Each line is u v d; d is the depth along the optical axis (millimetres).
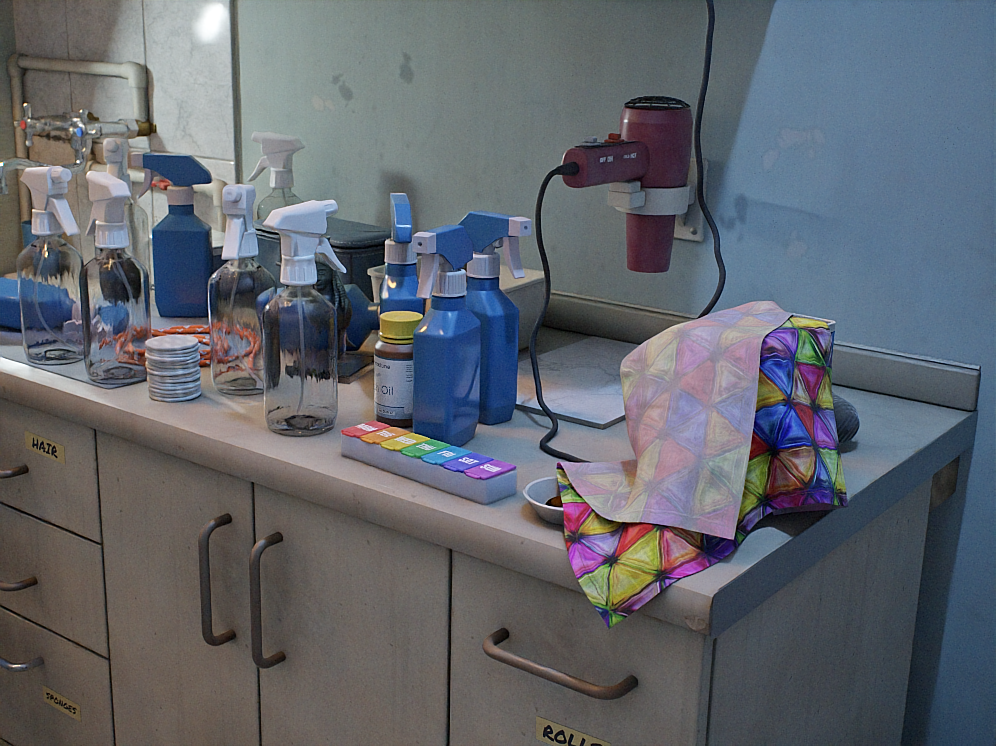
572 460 1224
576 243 1694
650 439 1060
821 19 1437
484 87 1733
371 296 1701
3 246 2380
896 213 1430
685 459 1031
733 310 1162
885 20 1395
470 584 1132
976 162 1368
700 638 997
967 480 1443
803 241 1503
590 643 1064
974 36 1343
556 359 1553
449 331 1206
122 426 1360
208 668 1389
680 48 1548
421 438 1204
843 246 1475
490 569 1114
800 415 1066
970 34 1345
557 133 1677
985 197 1369
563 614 1075
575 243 1695
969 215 1383
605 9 1598
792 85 1473
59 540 1514
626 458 1242
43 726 1623
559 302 1710
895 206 1429
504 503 1123
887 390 1461
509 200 1746
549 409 1318
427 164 1819
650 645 1027
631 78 1596
